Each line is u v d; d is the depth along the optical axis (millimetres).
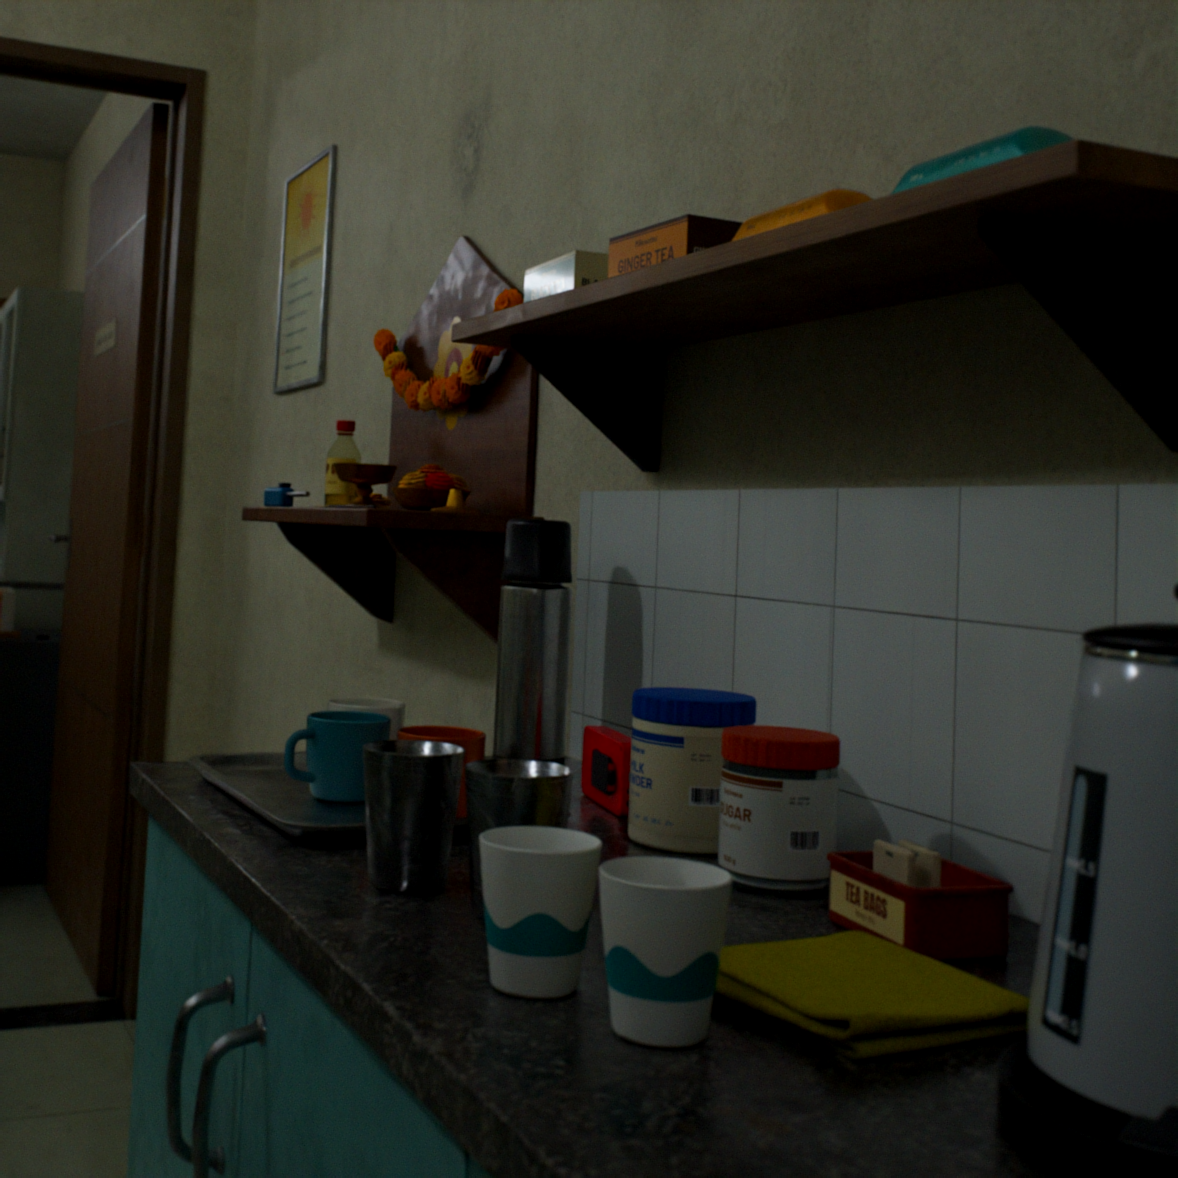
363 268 2529
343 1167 868
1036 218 870
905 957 852
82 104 5779
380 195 2472
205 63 3359
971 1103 669
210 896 1215
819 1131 629
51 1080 2838
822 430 1288
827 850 1057
